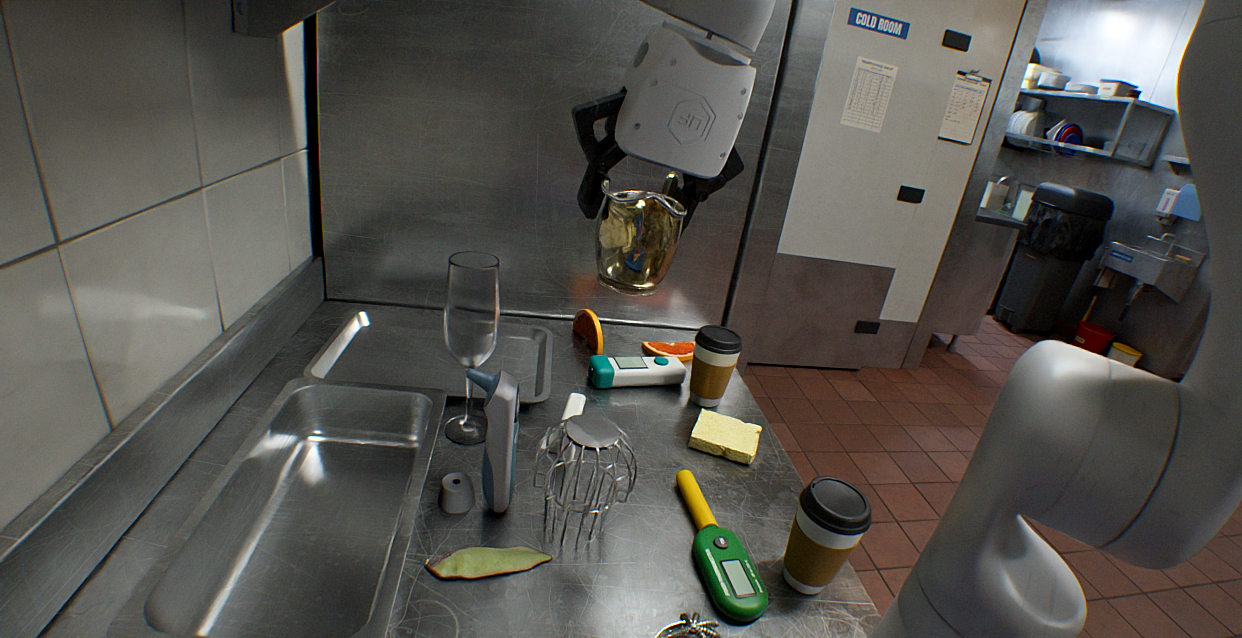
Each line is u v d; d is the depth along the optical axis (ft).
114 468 1.337
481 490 1.836
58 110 1.145
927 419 8.475
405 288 3.006
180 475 1.624
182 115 1.624
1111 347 11.611
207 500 1.313
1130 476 0.680
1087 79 13.098
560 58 2.611
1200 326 10.447
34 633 1.071
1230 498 0.618
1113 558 5.872
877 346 9.798
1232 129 0.579
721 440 2.211
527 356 2.703
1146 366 11.284
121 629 0.968
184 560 1.170
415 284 3.004
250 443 1.537
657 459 2.142
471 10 2.464
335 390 1.885
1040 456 0.745
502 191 2.853
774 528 1.868
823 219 8.319
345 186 2.729
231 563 1.353
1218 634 4.912
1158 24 11.251
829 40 7.188
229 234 2.003
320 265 2.824
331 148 2.640
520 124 2.721
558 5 2.505
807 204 8.183
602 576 1.584
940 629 0.916
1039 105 14.629
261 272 2.304
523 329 2.871
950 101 7.963
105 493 1.304
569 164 2.839
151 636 0.971
